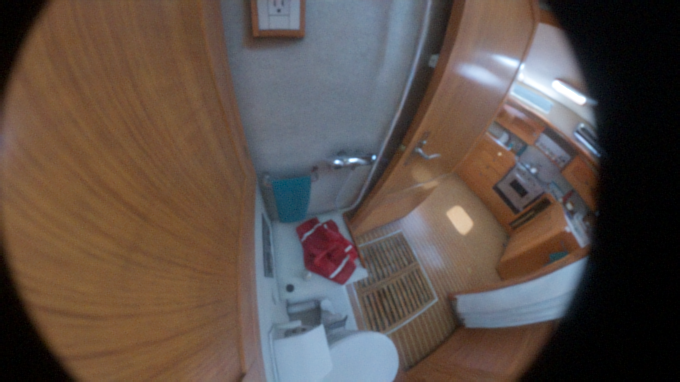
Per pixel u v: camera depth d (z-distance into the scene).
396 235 1.047
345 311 0.587
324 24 0.169
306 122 0.319
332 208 0.697
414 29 0.163
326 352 0.167
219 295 0.100
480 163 1.188
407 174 0.459
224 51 0.165
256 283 0.213
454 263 0.733
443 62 0.156
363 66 0.232
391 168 0.394
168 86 0.070
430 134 0.298
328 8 0.147
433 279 0.695
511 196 0.703
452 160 0.516
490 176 1.033
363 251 0.981
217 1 0.105
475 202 1.192
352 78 0.251
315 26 0.171
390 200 0.594
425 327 0.452
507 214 0.735
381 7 0.139
